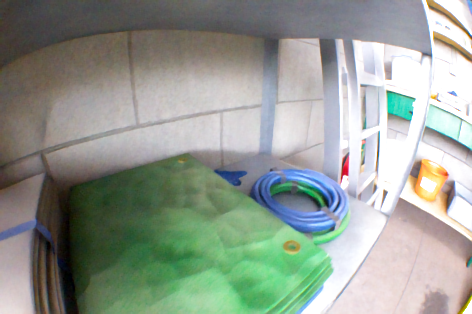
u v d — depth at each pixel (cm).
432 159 121.0
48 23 14.4
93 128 40.0
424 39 17.9
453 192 90.1
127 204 32.7
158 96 46.9
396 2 11.4
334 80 51.5
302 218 36.9
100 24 24.9
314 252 24.6
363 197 94.5
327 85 53.9
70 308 16.8
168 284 20.2
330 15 24.1
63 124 35.1
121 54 37.4
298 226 35.7
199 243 26.1
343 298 74.4
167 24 34.7
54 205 26.5
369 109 79.5
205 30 44.6
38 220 17.8
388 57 129.0
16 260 11.5
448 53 76.5
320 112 94.8
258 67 61.7
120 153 46.4
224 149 66.7
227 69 55.4
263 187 46.4
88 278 19.0
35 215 18.5
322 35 41.2
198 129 57.8
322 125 100.7
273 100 67.5
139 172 42.9
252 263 23.4
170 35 42.0
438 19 65.9
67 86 32.7
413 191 116.1
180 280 20.9
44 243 18.1
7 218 16.2
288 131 84.1
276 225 29.5
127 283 19.6
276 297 19.1
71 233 25.0
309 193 51.2
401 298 65.7
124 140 45.8
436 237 94.2
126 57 38.3
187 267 22.6
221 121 61.6
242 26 40.0
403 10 12.4
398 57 102.1
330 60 50.4
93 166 43.0
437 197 106.5
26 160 31.2
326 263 23.6
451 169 105.6
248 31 46.1
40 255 15.3
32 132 30.6
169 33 41.6
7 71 20.2
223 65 54.1
